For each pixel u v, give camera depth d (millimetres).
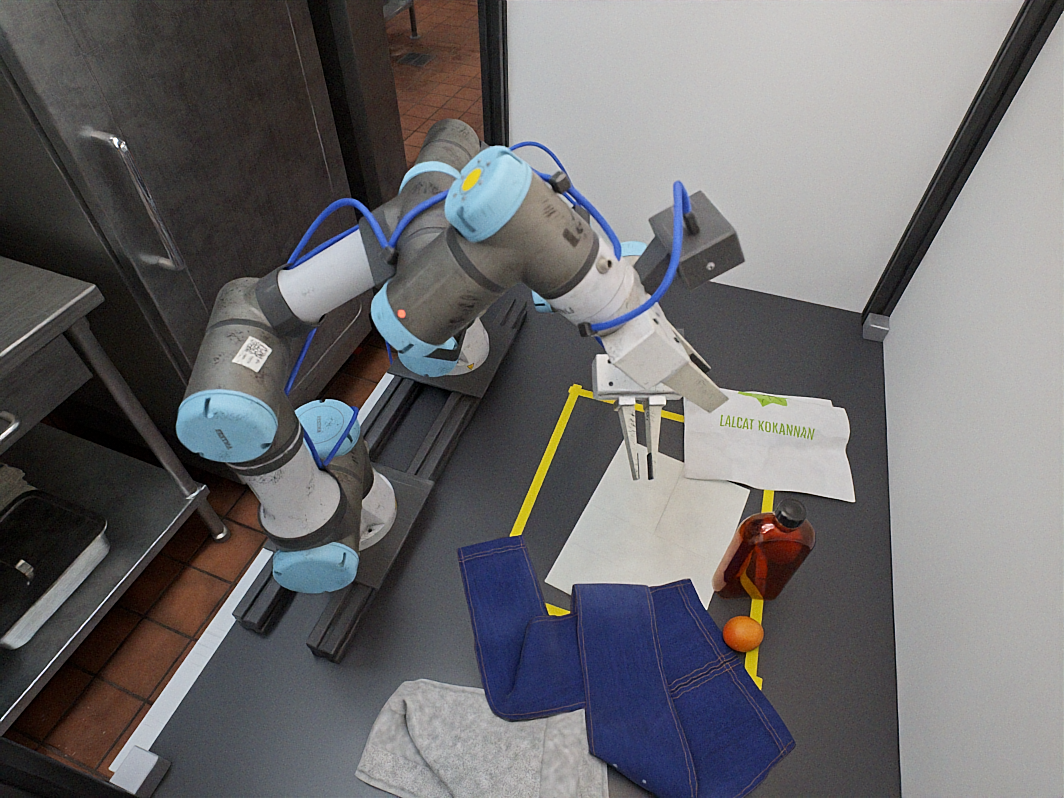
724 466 1021
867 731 769
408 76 4026
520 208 403
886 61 977
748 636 806
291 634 846
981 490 726
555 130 1241
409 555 925
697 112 1126
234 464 561
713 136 1146
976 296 873
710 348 1222
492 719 767
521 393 1141
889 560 923
